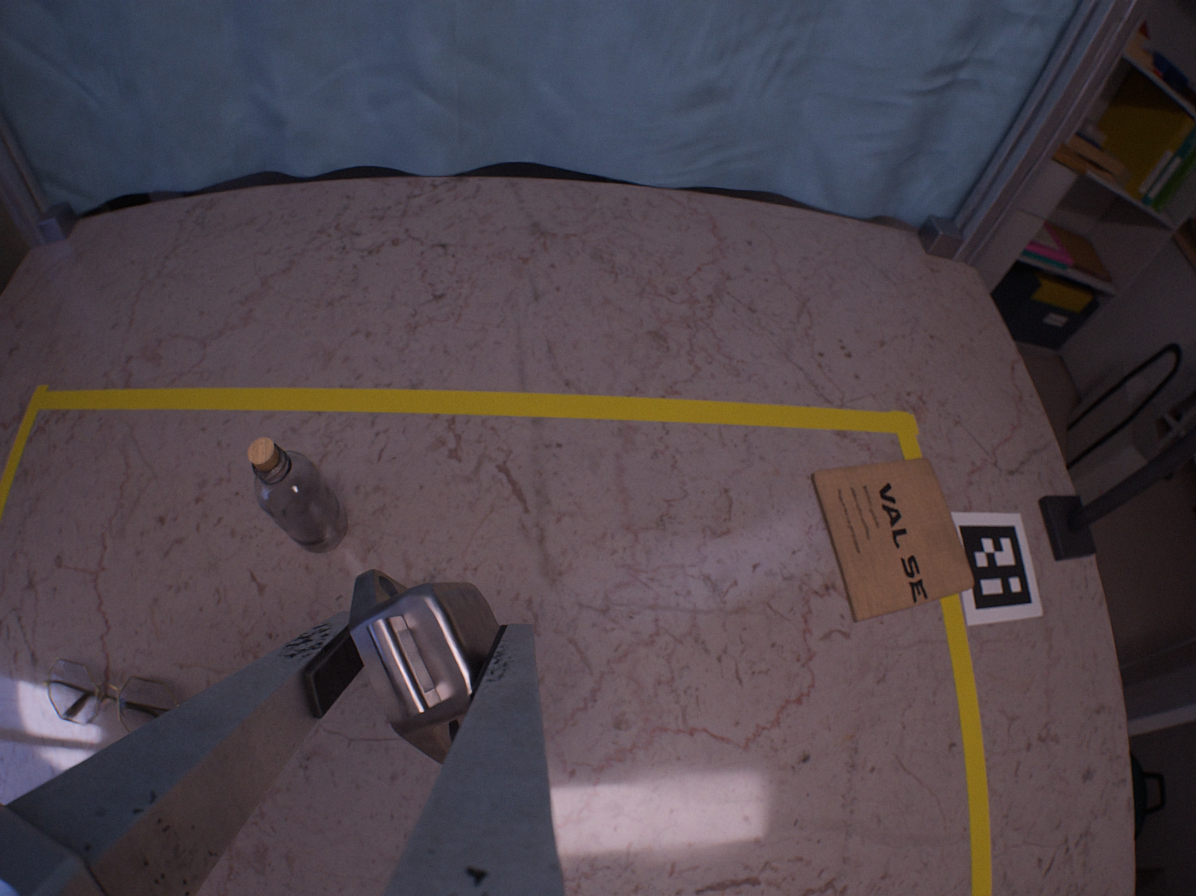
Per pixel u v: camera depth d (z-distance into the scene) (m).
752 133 0.500
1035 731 0.316
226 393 0.369
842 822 0.281
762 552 0.365
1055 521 0.397
